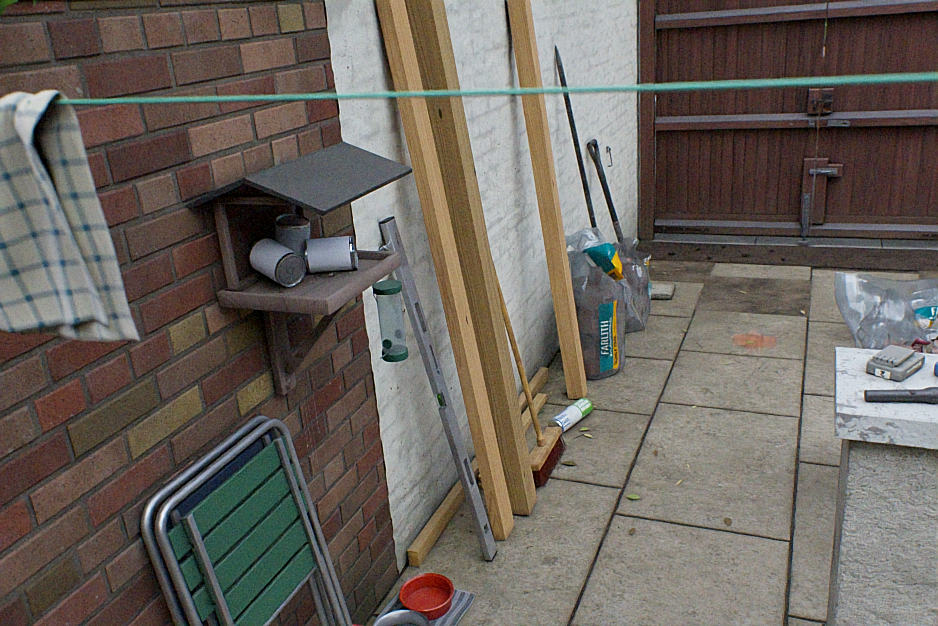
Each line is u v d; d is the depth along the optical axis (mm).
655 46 5765
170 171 1702
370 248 2482
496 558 2847
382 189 2534
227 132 1852
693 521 2958
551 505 3113
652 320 4734
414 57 2499
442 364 3033
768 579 2649
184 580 1697
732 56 5588
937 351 3933
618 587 2667
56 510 1492
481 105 3214
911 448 1691
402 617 2557
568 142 4356
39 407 1446
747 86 598
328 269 1962
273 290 1887
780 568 2692
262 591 1897
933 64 5192
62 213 892
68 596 1535
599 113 4901
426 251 2844
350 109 2325
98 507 1582
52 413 1471
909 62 5232
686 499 3087
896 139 5411
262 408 2038
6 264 929
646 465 3322
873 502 1762
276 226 1964
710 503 3052
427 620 2507
